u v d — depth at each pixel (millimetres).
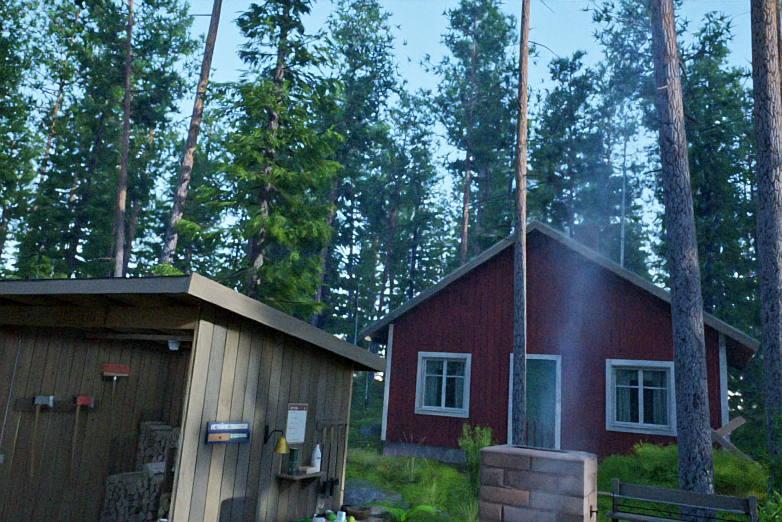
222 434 4277
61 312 4769
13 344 5374
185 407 4046
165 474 5830
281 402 4914
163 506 5721
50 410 5639
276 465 4834
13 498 5335
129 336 5713
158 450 6323
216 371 4273
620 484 4737
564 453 3302
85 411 5977
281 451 4589
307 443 5215
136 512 5882
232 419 4402
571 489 3181
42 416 5589
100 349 6145
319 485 5262
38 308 4930
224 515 4301
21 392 5425
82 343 5970
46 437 5617
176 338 5451
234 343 4444
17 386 5395
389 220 43051
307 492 5195
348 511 5323
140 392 6563
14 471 5350
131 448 6399
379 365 5889
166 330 5744
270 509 4752
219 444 4278
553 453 3296
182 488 3967
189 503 4016
